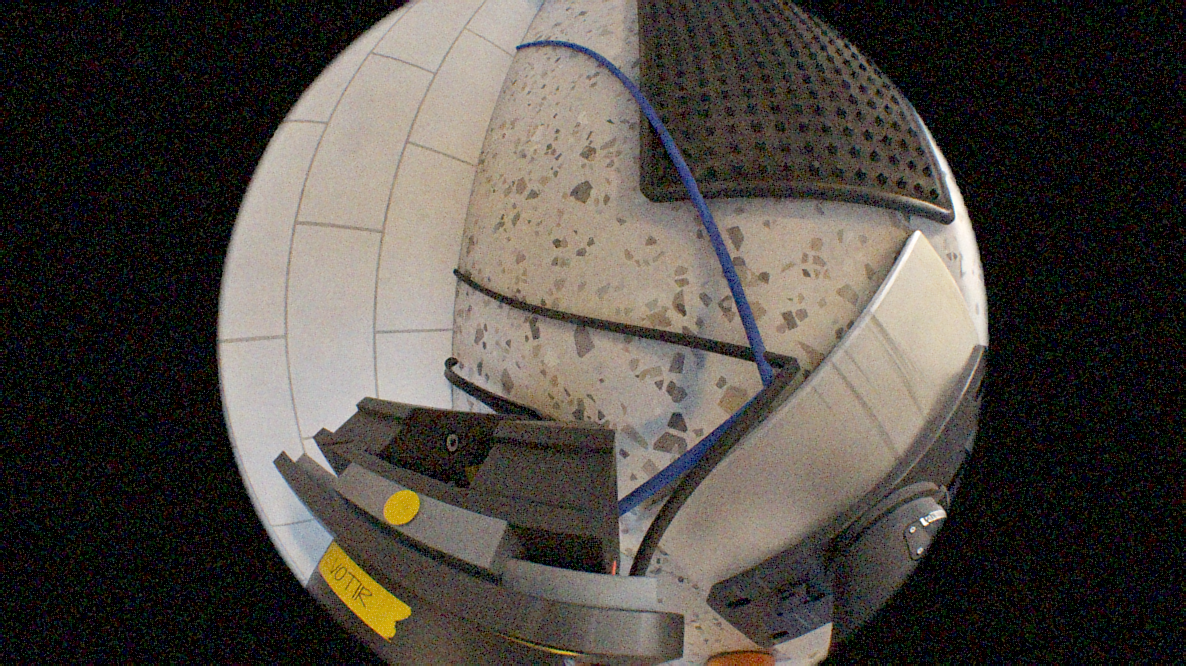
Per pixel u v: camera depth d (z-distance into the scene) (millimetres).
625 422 144
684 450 128
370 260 153
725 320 116
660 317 132
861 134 66
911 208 56
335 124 89
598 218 147
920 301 59
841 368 81
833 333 91
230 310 51
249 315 71
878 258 76
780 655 79
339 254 130
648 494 83
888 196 62
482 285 204
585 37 144
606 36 135
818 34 53
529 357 179
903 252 64
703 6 88
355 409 155
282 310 97
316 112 67
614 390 147
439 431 71
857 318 84
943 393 50
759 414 78
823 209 88
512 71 191
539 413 143
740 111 97
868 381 74
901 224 66
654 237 131
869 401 74
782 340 103
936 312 53
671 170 120
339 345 141
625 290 141
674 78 111
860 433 75
